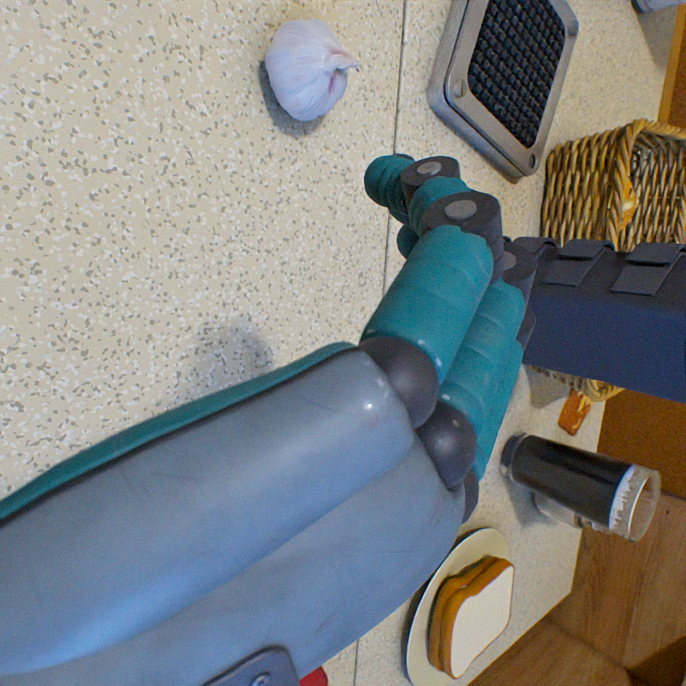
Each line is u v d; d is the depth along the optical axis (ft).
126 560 0.186
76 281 0.834
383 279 1.316
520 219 1.655
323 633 0.246
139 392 0.942
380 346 0.235
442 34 1.256
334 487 0.211
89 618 0.184
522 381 1.889
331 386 0.212
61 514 0.188
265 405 0.211
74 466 0.203
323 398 0.210
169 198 0.905
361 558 0.237
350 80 1.106
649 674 3.896
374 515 0.238
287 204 1.067
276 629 0.224
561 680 3.906
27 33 0.727
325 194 1.125
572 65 1.667
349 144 1.140
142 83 0.838
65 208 0.803
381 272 1.289
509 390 0.387
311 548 0.226
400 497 0.246
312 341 1.188
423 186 0.335
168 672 0.205
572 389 2.177
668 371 1.059
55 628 0.181
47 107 0.760
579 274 1.131
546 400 2.053
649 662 3.887
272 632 0.224
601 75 1.803
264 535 0.204
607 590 4.080
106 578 0.184
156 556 0.188
